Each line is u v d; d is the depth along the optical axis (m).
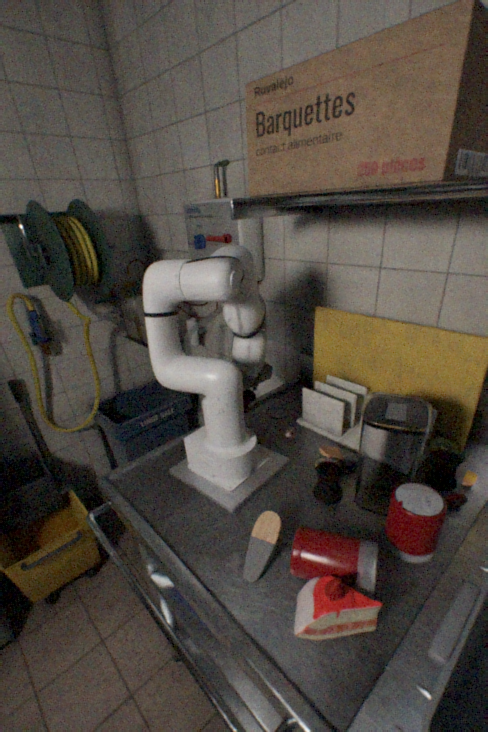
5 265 1.274
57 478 1.510
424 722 0.309
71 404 1.601
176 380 0.663
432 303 0.797
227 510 0.677
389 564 0.560
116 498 0.710
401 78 0.457
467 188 0.428
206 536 0.626
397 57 0.451
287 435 0.864
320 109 0.542
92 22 1.223
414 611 0.495
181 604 0.835
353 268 0.905
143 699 1.073
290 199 0.613
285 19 0.795
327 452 0.740
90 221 1.140
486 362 0.667
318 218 0.923
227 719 0.410
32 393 1.473
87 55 1.242
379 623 0.483
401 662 0.444
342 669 0.438
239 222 1.005
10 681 1.131
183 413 1.696
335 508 0.668
